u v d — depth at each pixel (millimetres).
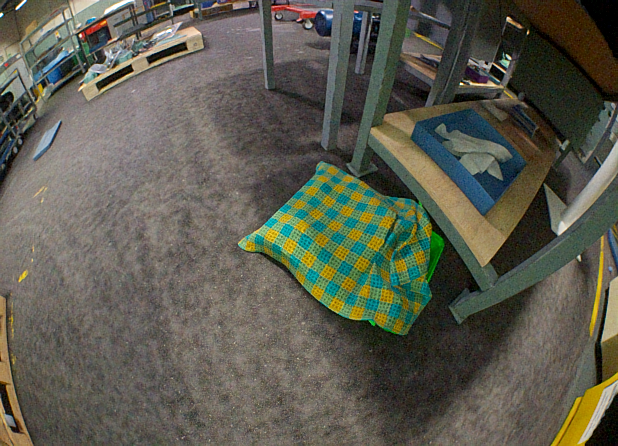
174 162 828
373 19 1236
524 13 310
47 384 352
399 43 392
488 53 734
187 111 1019
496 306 522
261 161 812
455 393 411
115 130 1005
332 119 719
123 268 607
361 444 374
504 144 566
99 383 414
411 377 455
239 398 446
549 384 312
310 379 472
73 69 2065
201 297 574
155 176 795
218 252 639
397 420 399
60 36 2358
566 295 478
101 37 3108
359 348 506
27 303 494
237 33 1845
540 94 612
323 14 1187
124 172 819
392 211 539
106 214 712
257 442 386
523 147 639
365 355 496
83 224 691
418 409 406
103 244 648
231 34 1840
